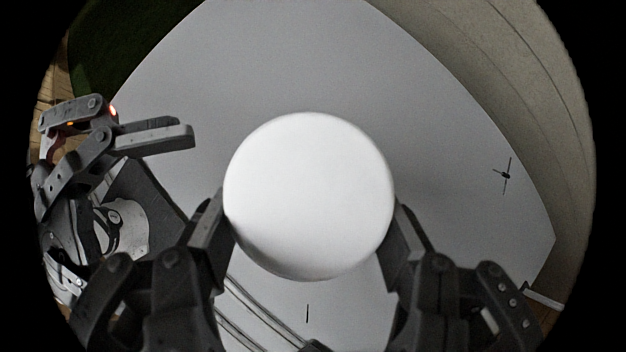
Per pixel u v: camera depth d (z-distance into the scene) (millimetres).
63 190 63
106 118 81
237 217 76
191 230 72
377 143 563
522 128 546
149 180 531
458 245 546
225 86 576
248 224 76
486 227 547
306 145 75
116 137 80
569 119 327
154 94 580
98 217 366
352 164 75
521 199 547
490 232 546
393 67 572
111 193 532
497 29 379
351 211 76
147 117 577
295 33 581
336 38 578
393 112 566
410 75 570
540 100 406
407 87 568
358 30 578
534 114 459
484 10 365
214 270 67
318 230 76
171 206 564
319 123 75
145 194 530
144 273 53
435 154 559
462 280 57
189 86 579
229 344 543
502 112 583
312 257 77
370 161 75
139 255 513
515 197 548
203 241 63
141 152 94
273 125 75
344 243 76
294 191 76
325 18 582
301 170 75
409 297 61
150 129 90
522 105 488
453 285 51
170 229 524
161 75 583
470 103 564
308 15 583
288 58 577
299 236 76
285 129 75
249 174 76
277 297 548
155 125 91
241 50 581
